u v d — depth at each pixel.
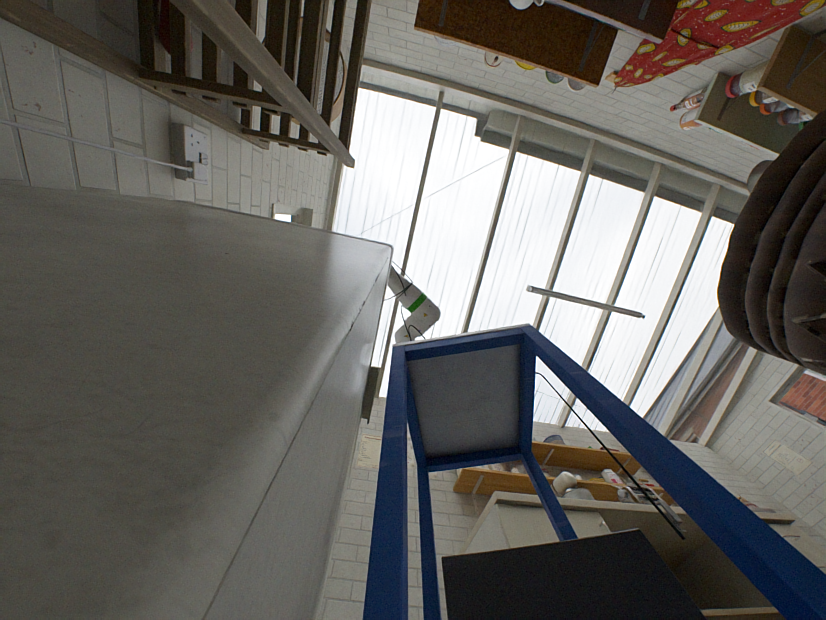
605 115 1.654
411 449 1.924
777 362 2.329
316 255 0.284
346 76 0.789
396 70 1.711
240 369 0.079
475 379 0.677
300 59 0.475
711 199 2.109
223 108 0.742
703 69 1.075
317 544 0.200
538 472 0.674
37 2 0.325
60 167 0.405
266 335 0.102
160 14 0.449
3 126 0.328
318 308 0.142
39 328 0.073
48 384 0.056
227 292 0.134
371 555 0.225
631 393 2.529
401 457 0.325
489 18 1.005
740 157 1.642
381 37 1.435
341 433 0.227
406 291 1.176
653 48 0.984
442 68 1.608
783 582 0.156
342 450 0.285
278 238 0.340
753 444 2.373
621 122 1.678
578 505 1.098
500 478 1.620
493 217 2.079
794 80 0.836
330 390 0.120
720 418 2.654
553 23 1.009
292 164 1.266
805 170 0.209
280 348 0.096
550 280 2.216
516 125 1.938
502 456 0.744
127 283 0.116
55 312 0.082
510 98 1.763
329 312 0.140
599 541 0.253
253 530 0.051
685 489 0.230
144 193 0.568
